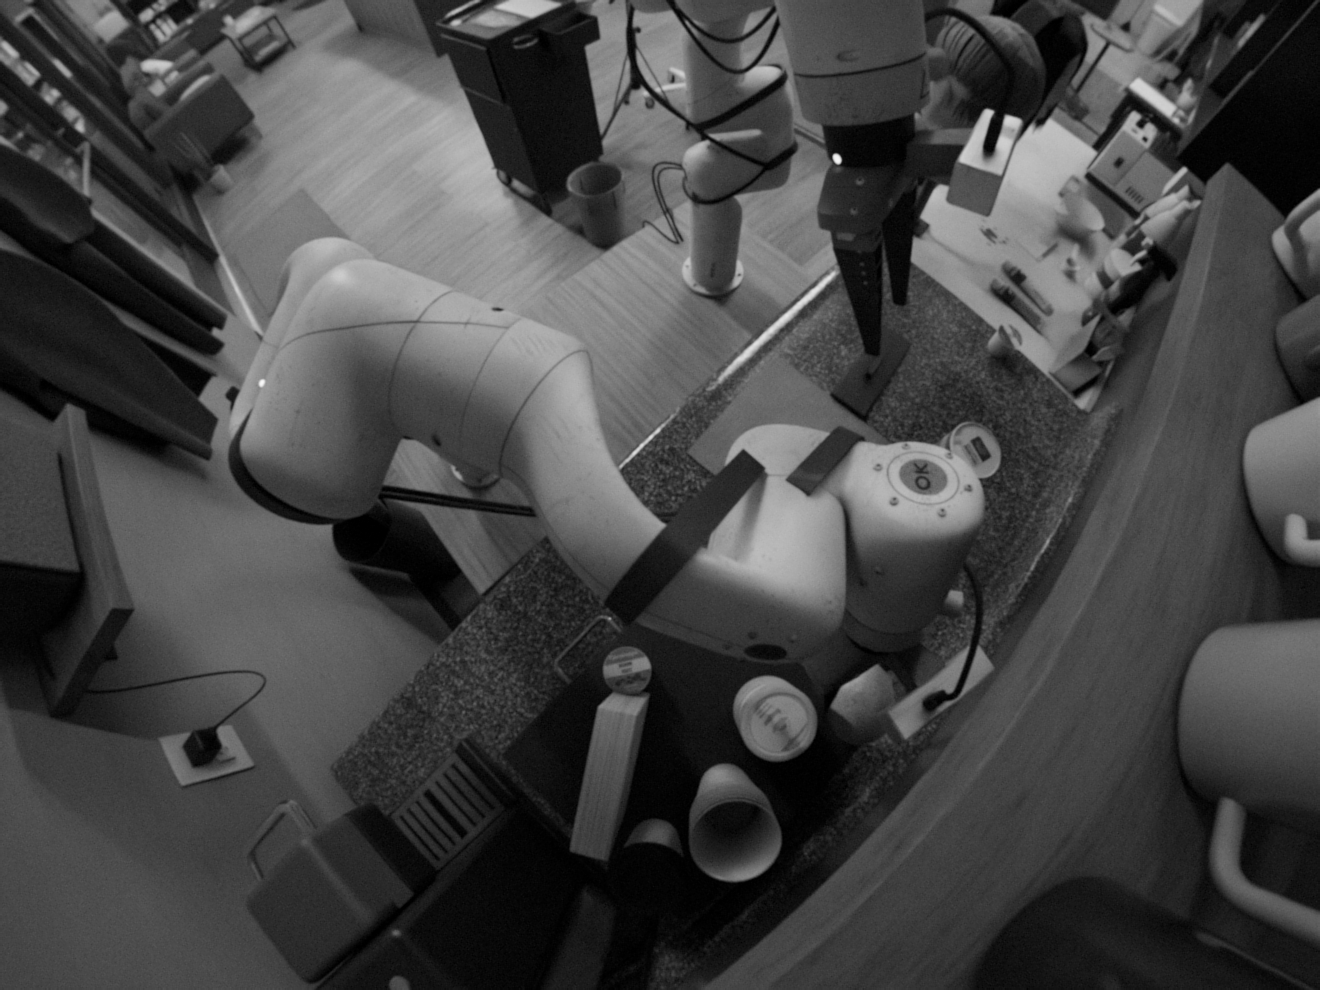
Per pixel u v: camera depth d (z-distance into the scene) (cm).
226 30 240.9
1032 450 65.4
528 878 40.4
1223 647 11.4
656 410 83.6
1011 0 52.1
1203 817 11.2
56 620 25.0
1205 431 15.2
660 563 18.5
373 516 101.8
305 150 221.3
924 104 18.6
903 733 27.5
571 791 48.4
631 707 41.8
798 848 48.9
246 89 263.3
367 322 18.7
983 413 67.0
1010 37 43.5
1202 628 13.1
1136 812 11.6
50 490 26.7
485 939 29.2
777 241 184.0
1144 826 11.4
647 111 210.3
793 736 42.0
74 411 33.2
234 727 45.5
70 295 42.2
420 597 136.9
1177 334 17.9
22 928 11.5
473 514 79.5
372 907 26.1
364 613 100.4
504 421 20.5
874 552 23.3
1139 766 12.0
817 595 20.1
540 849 46.5
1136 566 13.9
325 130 225.9
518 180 179.9
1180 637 13.1
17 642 24.2
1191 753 11.1
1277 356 16.4
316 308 18.3
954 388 68.0
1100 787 12.0
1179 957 6.0
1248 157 27.6
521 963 29.3
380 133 218.5
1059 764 12.3
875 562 23.8
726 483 21.9
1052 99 62.3
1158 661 12.9
